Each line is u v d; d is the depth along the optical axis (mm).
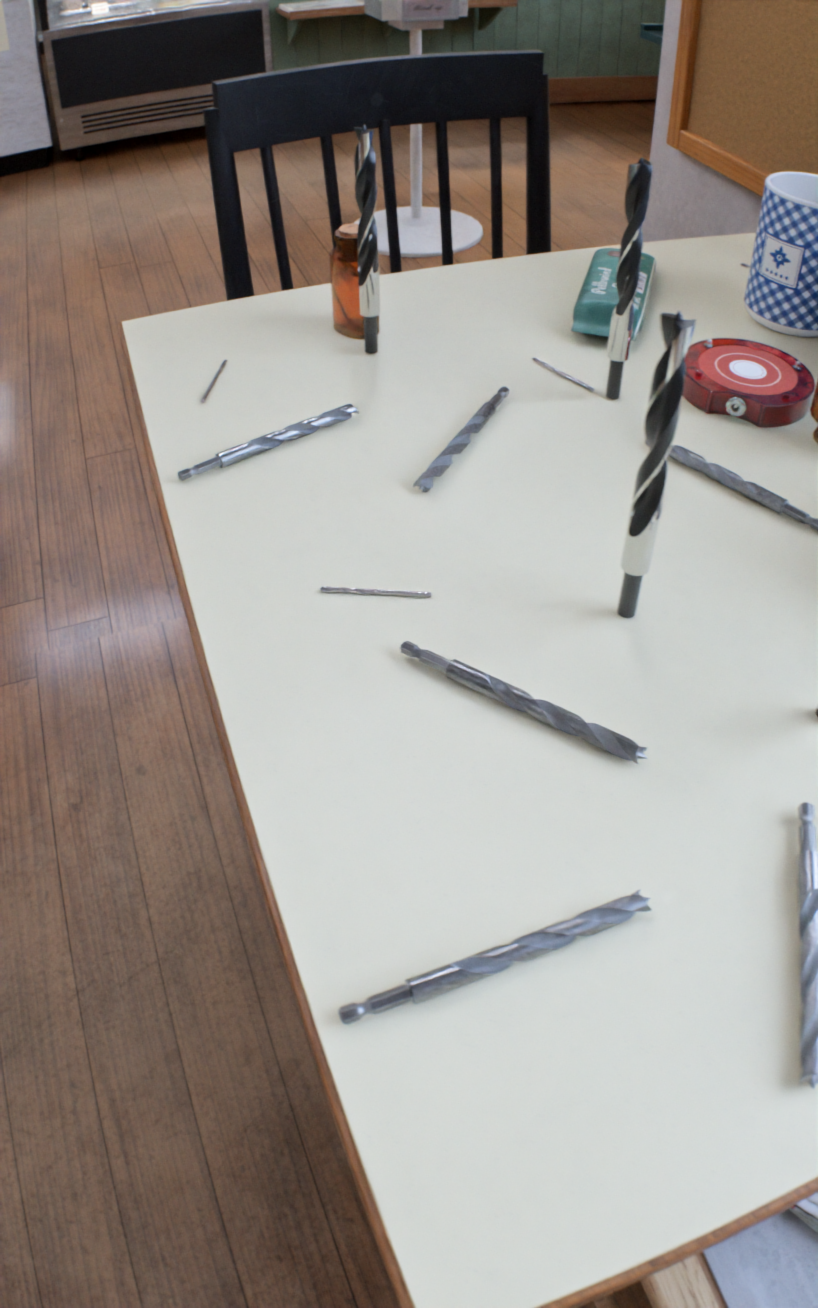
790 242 695
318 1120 1004
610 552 546
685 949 370
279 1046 1068
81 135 3366
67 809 1305
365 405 660
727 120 1099
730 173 1113
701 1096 326
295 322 754
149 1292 856
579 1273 282
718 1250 517
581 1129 319
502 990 359
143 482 1862
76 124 3329
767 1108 321
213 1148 977
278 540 554
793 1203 303
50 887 1214
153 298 2479
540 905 386
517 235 2775
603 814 418
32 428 2018
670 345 392
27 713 1432
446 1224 295
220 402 665
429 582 528
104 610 1598
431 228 2730
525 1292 278
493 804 423
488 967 361
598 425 643
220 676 478
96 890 1213
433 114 990
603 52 3852
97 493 1839
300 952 371
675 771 435
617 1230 292
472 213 2910
